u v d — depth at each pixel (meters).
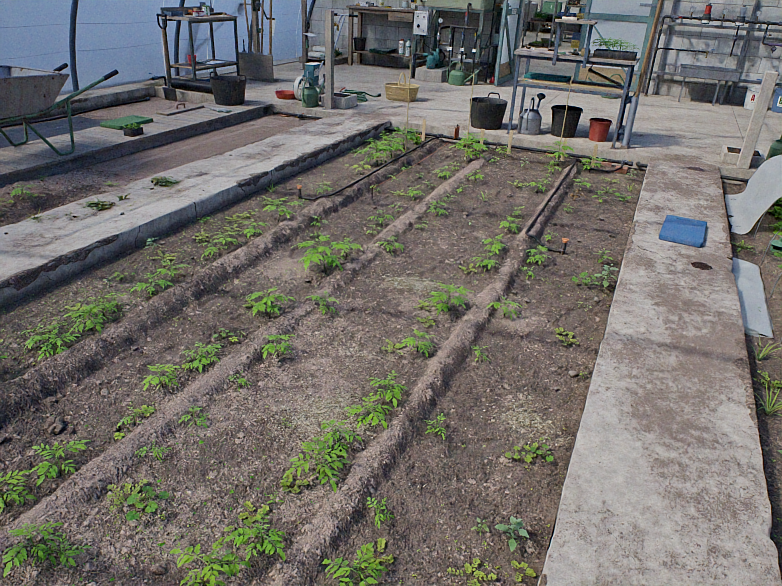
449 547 1.751
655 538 1.652
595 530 1.666
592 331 2.874
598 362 2.417
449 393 2.396
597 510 1.730
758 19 7.914
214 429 2.109
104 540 1.694
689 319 2.770
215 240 3.327
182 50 8.014
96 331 2.638
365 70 9.520
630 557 1.593
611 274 3.468
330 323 2.811
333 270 3.338
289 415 2.201
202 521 1.765
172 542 1.699
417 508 1.867
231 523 1.758
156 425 2.073
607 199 4.692
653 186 4.624
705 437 2.038
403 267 3.381
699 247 3.549
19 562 1.538
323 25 10.315
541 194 4.674
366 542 1.744
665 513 1.734
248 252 3.392
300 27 10.298
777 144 5.330
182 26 7.833
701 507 1.759
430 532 1.794
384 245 3.605
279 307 2.951
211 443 2.053
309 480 1.927
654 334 2.632
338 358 2.548
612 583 1.521
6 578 1.572
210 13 7.606
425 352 2.541
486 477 2.001
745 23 7.753
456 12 9.374
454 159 5.548
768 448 2.212
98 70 6.933
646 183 4.696
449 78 8.612
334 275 3.188
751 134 5.092
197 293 2.974
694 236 3.615
